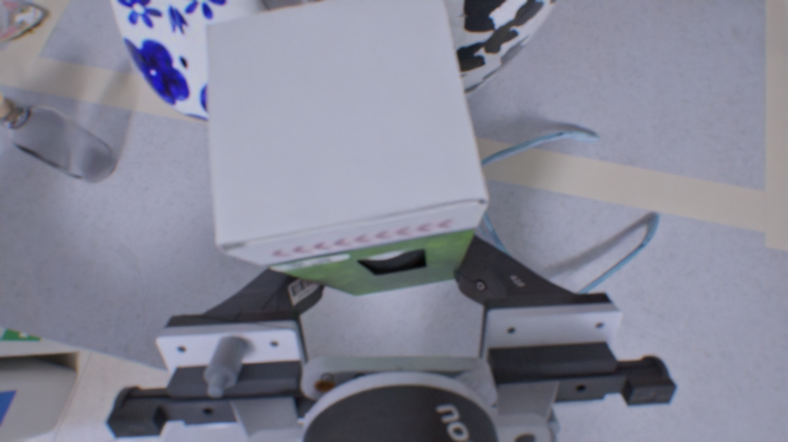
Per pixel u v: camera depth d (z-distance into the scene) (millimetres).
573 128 377
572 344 141
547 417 131
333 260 125
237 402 132
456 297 338
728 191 356
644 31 403
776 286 333
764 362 318
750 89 382
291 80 99
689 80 387
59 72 409
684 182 359
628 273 340
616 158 367
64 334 339
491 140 376
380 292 249
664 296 334
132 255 356
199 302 343
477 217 101
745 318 327
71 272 353
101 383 1106
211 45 103
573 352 138
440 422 100
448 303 337
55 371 1049
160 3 276
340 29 102
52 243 361
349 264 136
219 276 349
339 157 94
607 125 376
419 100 96
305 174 93
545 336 139
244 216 92
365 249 117
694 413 310
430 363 121
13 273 355
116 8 282
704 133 372
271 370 135
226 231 91
